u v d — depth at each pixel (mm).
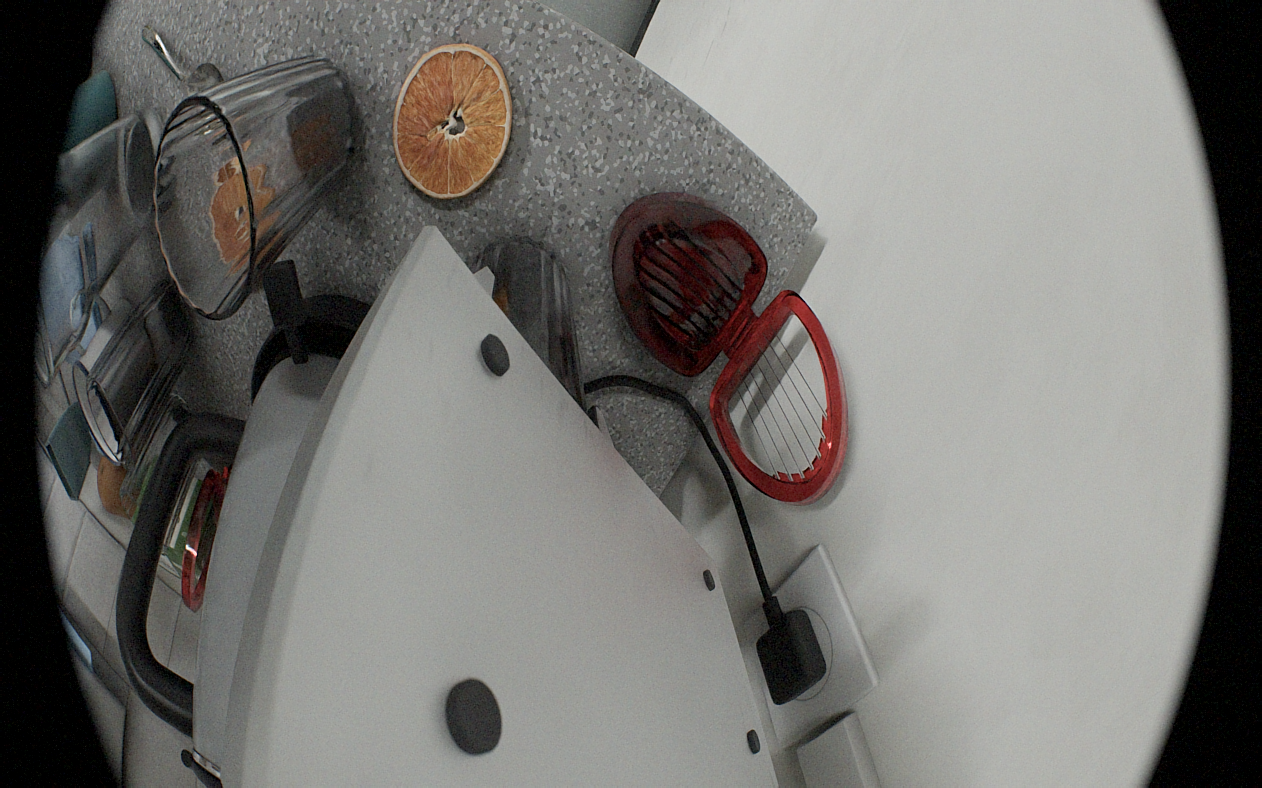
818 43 287
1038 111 102
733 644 114
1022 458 114
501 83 153
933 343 174
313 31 107
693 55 538
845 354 233
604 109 176
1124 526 50
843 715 172
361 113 140
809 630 195
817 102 284
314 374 155
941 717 118
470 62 144
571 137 179
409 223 178
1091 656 51
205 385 166
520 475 56
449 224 185
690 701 69
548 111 170
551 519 58
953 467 152
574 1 784
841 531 211
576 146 182
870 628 175
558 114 172
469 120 158
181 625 177
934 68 174
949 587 138
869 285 222
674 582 94
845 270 242
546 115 170
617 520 81
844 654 178
